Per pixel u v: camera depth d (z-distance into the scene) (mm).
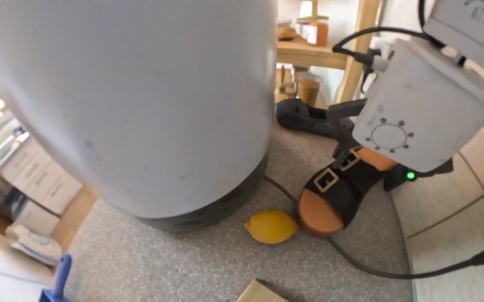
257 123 143
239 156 144
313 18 367
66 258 132
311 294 140
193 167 114
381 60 78
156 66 60
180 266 178
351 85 374
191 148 102
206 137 104
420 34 61
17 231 408
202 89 82
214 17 62
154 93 68
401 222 175
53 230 879
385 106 86
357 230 190
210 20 62
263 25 91
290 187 262
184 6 50
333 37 581
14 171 548
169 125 83
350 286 136
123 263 172
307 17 447
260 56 104
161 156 93
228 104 101
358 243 175
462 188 81
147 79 62
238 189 186
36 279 359
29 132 53
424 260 106
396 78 69
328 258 170
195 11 55
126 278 156
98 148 70
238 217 231
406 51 57
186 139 95
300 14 1662
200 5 54
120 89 57
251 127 137
